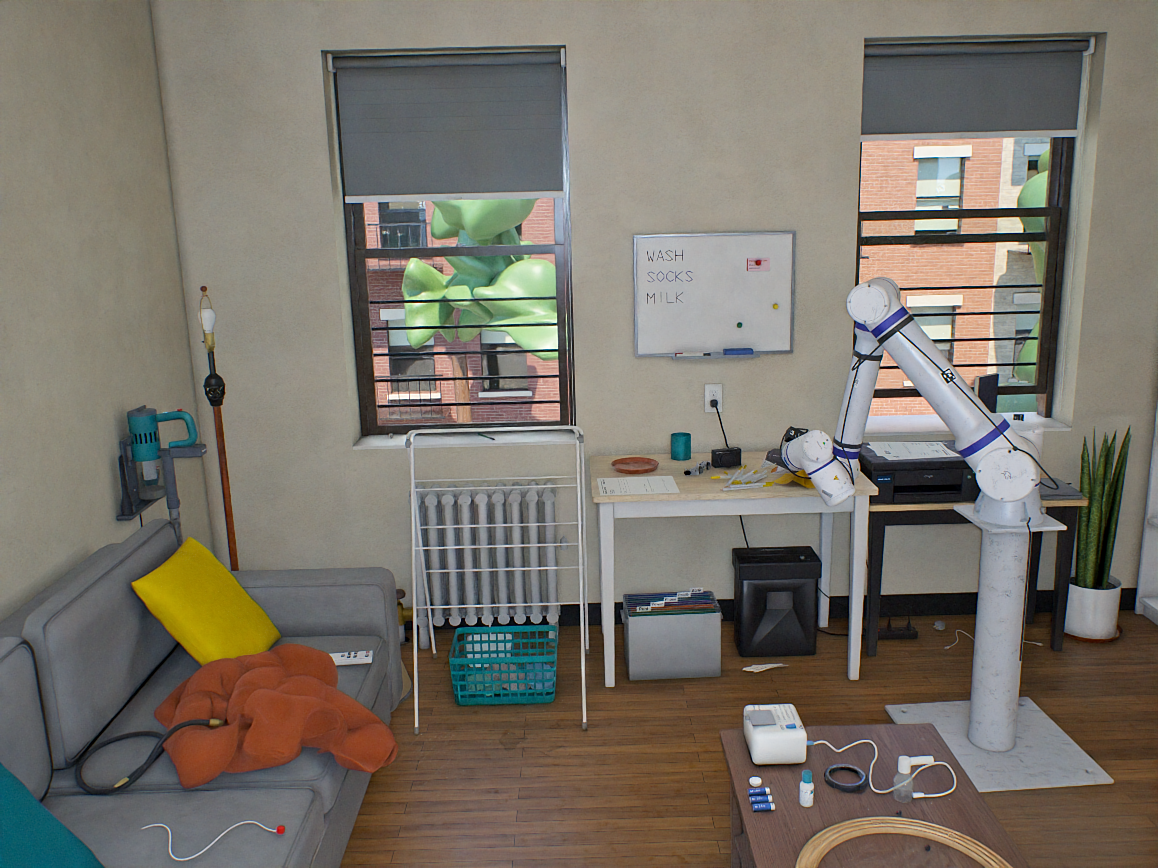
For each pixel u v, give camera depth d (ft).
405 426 13.744
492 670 11.562
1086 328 12.955
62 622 7.731
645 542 13.537
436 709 11.623
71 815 7.322
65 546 9.607
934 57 12.541
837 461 10.121
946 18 12.063
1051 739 10.607
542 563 13.585
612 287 12.743
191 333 12.798
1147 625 13.368
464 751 10.728
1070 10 12.063
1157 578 13.599
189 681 8.391
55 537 9.429
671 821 9.448
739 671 12.364
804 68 12.170
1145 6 12.065
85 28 10.276
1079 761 10.191
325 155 12.320
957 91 12.626
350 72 12.487
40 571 9.153
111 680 8.322
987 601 10.133
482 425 13.730
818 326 12.897
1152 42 12.161
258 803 7.408
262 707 7.817
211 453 13.164
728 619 13.803
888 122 12.700
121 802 7.449
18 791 6.169
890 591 13.754
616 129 12.301
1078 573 13.112
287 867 6.790
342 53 12.355
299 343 12.848
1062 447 13.318
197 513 12.925
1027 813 9.438
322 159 12.330
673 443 12.838
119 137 10.982
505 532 13.066
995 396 13.445
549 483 13.098
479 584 13.641
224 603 9.340
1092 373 13.093
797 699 11.651
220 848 6.922
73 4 10.040
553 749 10.724
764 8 12.006
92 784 7.798
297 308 12.745
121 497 10.803
